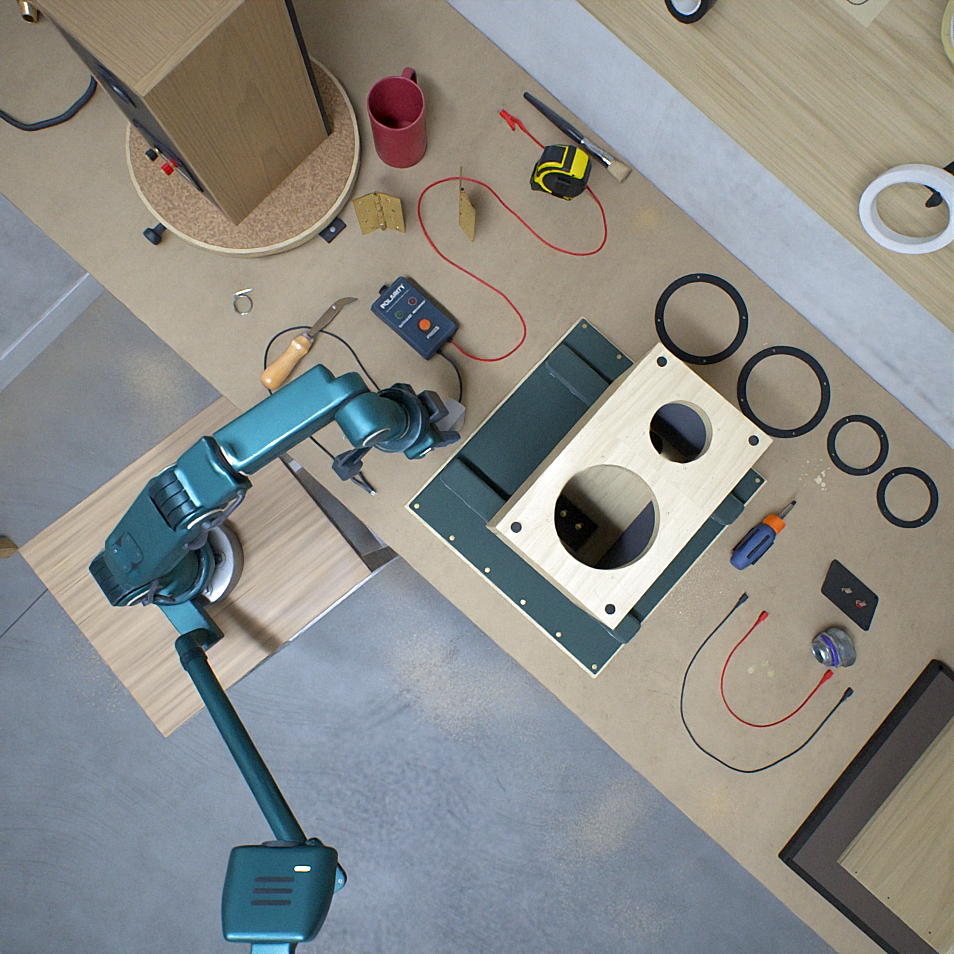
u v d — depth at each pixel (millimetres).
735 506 904
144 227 946
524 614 919
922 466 972
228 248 910
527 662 924
